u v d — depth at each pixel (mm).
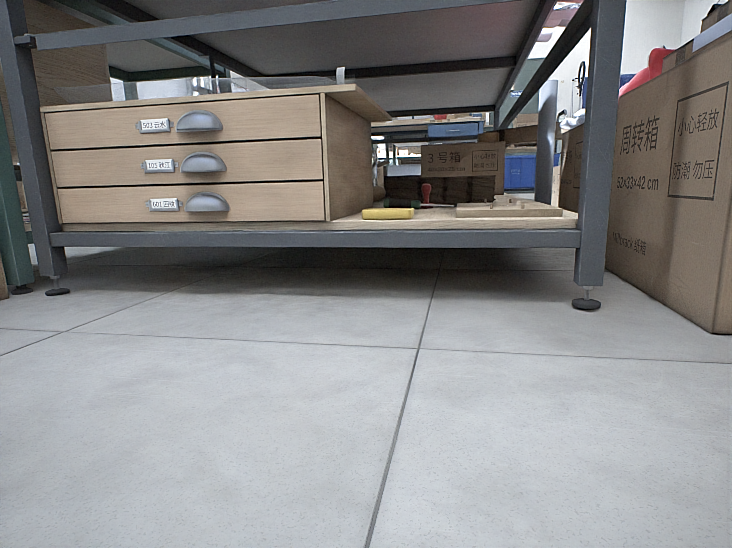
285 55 1770
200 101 891
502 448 395
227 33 1499
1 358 643
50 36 895
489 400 482
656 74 1070
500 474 361
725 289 643
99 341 705
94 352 657
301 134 862
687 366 554
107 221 989
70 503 341
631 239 976
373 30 1508
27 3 1113
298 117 856
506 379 532
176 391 524
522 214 867
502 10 1361
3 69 926
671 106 797
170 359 623
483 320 759
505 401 479
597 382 518
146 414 472
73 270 1346
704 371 539
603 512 317
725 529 299
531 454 386
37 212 982
